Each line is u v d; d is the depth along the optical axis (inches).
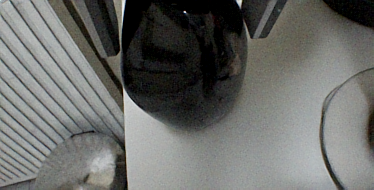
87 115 28.38
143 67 4.93
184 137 7.48
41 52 20.98
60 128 28.90
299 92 7.43
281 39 8.57
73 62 22.55
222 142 7.16
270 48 8.47
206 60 4.63
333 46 8.00
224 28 4.60
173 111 5.53
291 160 6.52
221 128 7.38
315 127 6.81
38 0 17.68
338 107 6.38
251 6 4.89
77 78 23.91
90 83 24.98
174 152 7.32
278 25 8.93
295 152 6.59
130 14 4.57
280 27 8.86
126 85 5.37
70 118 27.99
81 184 23.92
